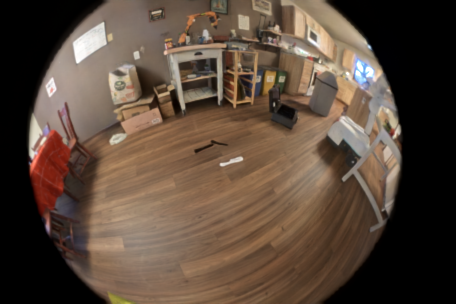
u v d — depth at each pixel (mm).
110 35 585
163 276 414
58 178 391
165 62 1296
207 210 753
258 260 494
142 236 597
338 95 2343
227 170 964
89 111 1108
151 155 1101
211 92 1522
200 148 1132
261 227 646
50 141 331
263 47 1587
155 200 796
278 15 1033
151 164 1027
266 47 1598
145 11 577
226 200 797
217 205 775
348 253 255
